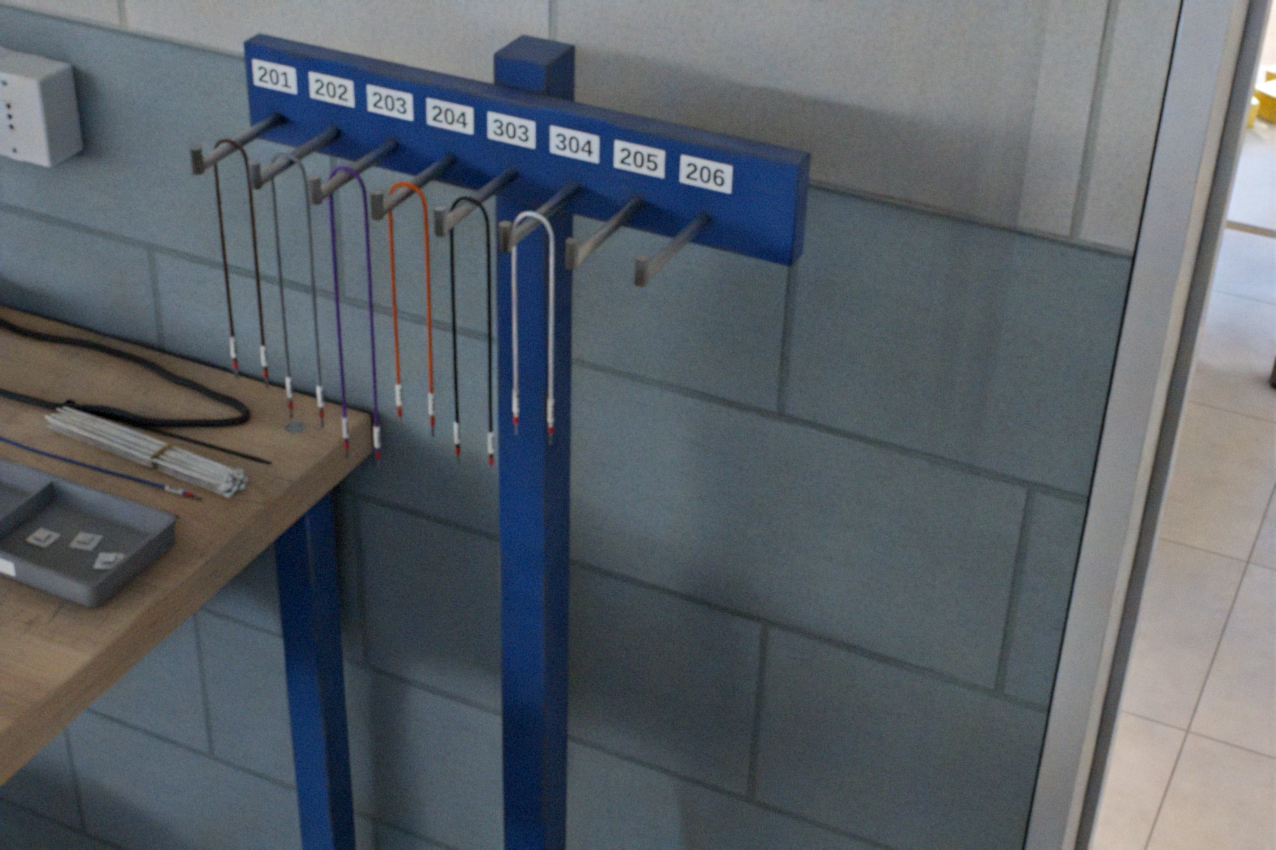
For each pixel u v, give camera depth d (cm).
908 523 147.8
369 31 147.9
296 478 157.4
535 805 155.1
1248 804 257.5
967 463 142.8
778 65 133.9
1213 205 133.1
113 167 166.9
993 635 149.4
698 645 163.6
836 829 166.9
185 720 200.7
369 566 176.9
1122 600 149.6
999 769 155.6
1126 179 126.7
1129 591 151.3
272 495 155.1
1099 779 161.5
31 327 176.9
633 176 119.5
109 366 171.5
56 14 161.2
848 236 138.0
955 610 149.9
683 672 165.9
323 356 166.7
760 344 145.9
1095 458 138.2
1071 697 149.0
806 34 131.8
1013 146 129.1
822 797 165.8
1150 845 250.5
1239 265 391.0
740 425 150.4
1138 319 131.2
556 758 154.2
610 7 137.6
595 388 155.0
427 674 180.6
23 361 171.8
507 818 157.4
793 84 134.1
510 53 122.1
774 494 152.2
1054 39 124.3
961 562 147.4
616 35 138.5
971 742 155.5
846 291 140.3
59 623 140.6
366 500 172.9
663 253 113.8
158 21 156.7
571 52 123.4
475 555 170.2
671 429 153.6
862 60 130.9
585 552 164.2
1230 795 258.9
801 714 162.2
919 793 160.6
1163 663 282.3
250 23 152.6
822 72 132.7
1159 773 262.2
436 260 155.9
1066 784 153.3
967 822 159.8
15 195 174.0
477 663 176.8
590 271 149.6
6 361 171.7
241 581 186.0
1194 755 265.5
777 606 157.6
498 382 135.2
